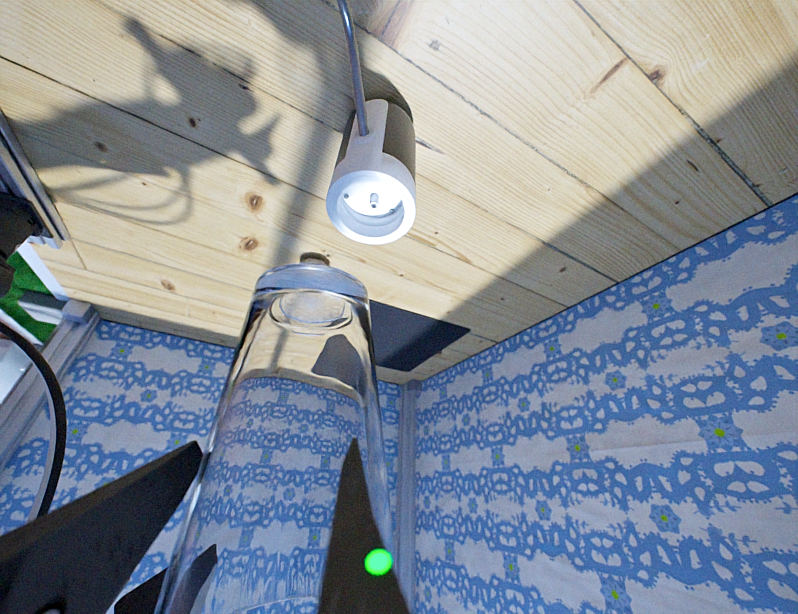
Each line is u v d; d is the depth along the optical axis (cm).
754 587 30.1
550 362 57.8
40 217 39.9
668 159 32.7
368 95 28.8
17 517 52.5
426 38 25.1
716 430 35.6
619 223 40.3
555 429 53.1
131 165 36.4
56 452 23.4
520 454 57.9
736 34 24.0
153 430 66.3
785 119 28.9
